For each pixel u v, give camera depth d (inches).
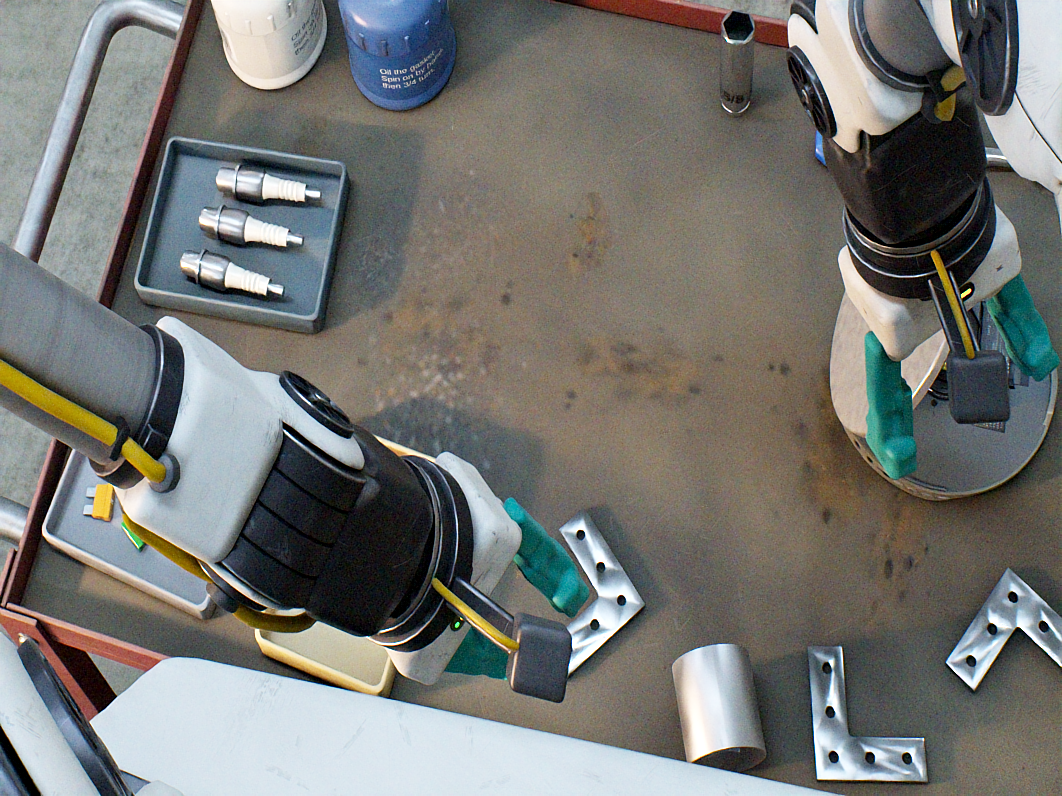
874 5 27.95
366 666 42.44
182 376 28.25
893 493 42.14
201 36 51.03
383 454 31.31
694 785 20.24
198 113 49.95
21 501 81.57
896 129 31.10
